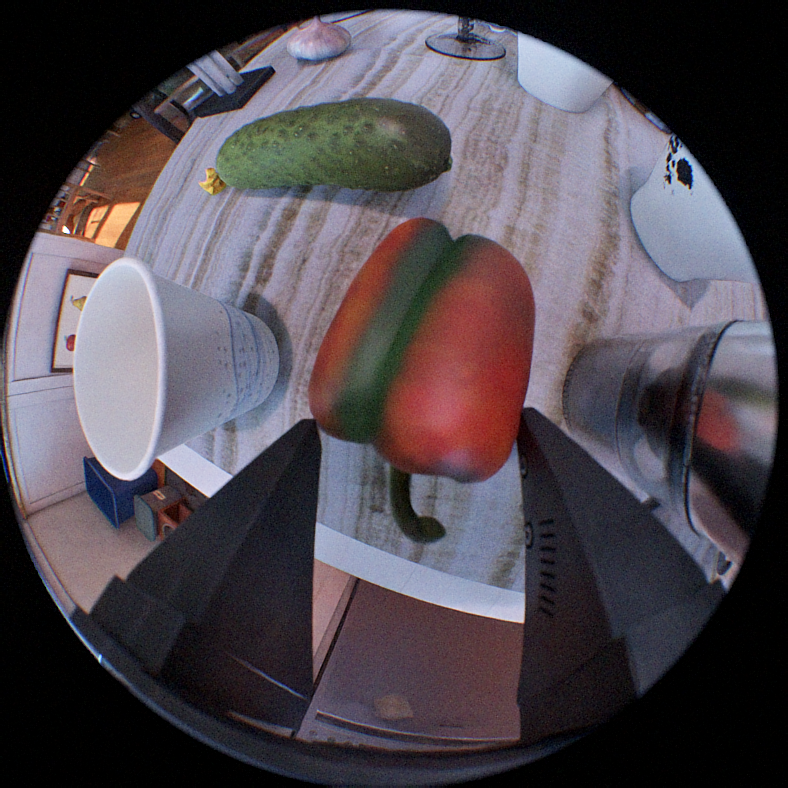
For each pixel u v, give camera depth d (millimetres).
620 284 124
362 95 128
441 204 134
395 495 94
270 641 51
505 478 147
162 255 163
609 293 126
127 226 1148
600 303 128
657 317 121
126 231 1152
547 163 120
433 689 464
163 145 1050
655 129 86
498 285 77
